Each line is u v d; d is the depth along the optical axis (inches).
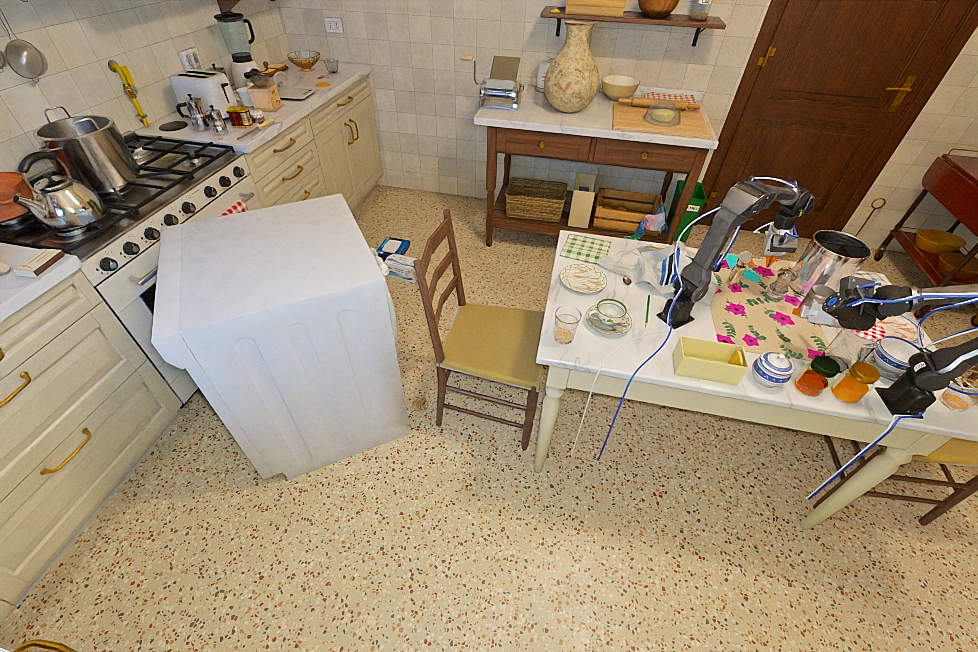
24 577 55.48
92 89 75.10
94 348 59.68
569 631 56.90
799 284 58.87
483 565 62.43
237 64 96.95
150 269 65.75
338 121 110.14
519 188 122.66
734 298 58.50
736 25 97.04
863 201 115.65
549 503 69.08
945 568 63.02
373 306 55.71
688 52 102.32
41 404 54.29
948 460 55.85
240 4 103.01
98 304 59.27
